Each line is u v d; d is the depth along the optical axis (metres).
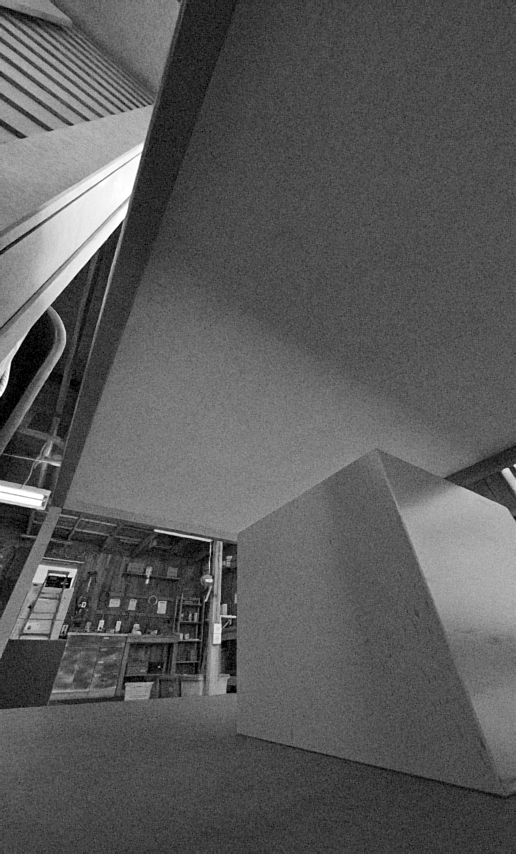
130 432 0.866
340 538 0.365
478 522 0.410
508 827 0.155
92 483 1.091
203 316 0.590
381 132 0.393
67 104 0.713
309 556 0.399
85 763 0.291
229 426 0.856
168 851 0.143
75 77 0.874
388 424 0.867
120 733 0.435
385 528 0.318
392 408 0.813
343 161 0.414
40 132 0.562
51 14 0.982
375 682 0.275
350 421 0.852
